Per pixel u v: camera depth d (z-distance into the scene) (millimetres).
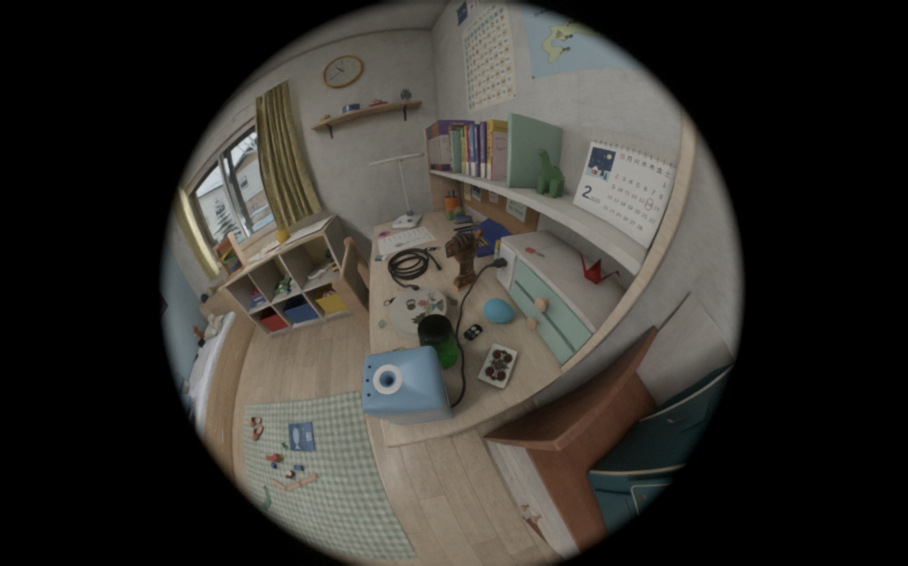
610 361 344
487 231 723
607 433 170
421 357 194
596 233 177
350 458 576
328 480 422
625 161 139
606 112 141
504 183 400
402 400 155
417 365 186
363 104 680
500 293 492
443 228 845
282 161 625
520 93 306
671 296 160
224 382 500
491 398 287
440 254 663
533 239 430
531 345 363
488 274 557
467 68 397
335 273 1188
